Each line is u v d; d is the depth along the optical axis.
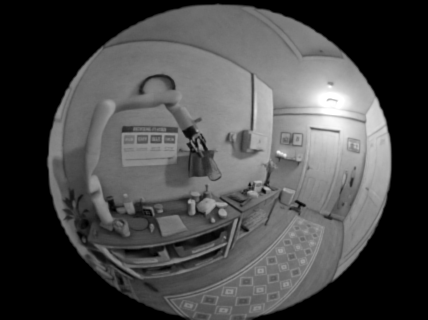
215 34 0.348
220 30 0.287
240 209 0.864
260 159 1.428
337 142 1.229
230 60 0.788
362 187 0.555
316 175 1.704
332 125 1.225
